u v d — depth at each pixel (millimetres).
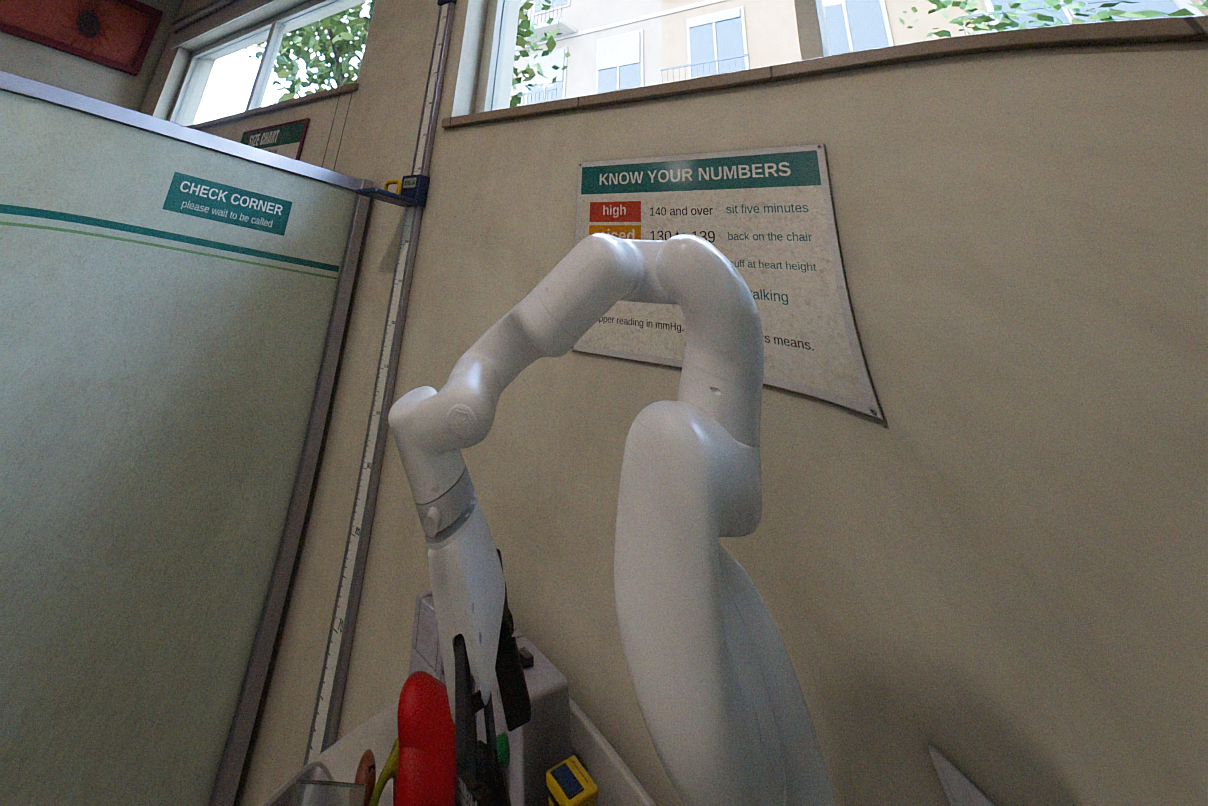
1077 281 879
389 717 1093
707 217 1184
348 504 1506
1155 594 824
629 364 1177
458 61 1920
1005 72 984
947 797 868
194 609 1410
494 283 1474
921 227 967
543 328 801
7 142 1310
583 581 1107
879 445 923
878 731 899
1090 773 835
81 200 1375
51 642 1285
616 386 1177
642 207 1285
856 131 1077
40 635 1277
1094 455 846
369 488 1454
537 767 970
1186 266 856
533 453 1236
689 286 732
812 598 935
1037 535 854
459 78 1896
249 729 1457
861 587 912
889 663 896
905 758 888
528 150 1572
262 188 1678
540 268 1403
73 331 1319
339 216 1825
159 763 1382
